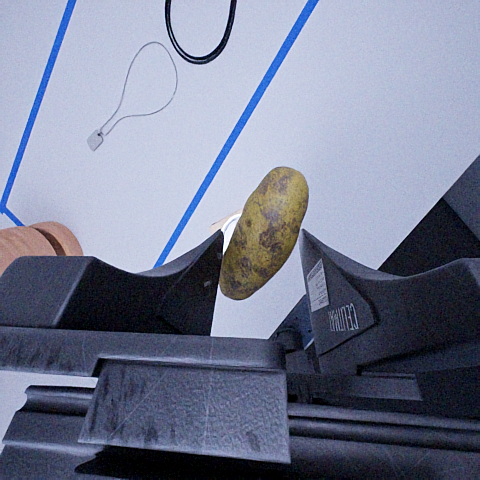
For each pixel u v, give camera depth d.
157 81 0.388
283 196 0.120
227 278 0.145
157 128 0.404
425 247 1.133
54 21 0.393
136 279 0.052
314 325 0.115
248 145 0.388
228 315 0.458
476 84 0.326
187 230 0.434
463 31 0.316
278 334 0.437
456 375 1.240
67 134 0.431
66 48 0.399
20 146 0.450
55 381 0.493
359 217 0.385
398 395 0.063
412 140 0.351
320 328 0.104
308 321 0.425
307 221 0.399
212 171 0.405
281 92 0.364
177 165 0.412
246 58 0.362
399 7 0.321
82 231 0.468
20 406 0.429
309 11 0.337
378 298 0.055
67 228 0.469
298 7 0.338
